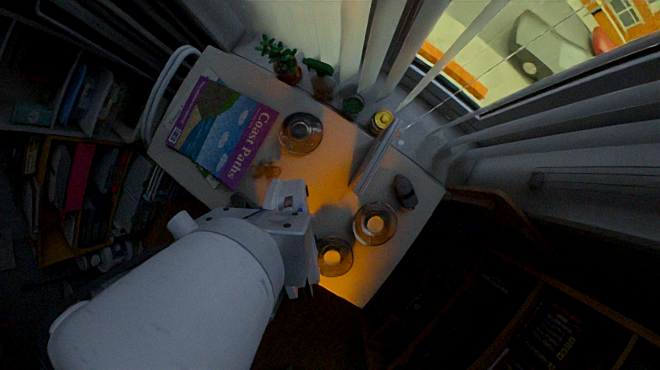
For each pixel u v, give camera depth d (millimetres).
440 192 526
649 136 93
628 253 173
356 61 709
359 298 551
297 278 169
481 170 794
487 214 683
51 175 520
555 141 345
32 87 296
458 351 722
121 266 81
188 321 59
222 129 521
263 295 108
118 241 1165
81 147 617
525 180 518
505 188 597
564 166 379
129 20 398
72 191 644
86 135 631
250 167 533
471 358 664
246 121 518
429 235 1272
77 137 584
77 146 594
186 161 536
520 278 547
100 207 923
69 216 730
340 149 525
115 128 856
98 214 921
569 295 321
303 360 1566
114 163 917
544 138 398
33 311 475
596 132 229
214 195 541
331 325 1531
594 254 304
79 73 430
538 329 370
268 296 115
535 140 431
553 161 426
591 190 253
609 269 268
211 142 525
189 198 978
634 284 177
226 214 192
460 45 341
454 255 973
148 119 566
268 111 515
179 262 81
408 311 1049
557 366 261
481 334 704
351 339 1538
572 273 498
